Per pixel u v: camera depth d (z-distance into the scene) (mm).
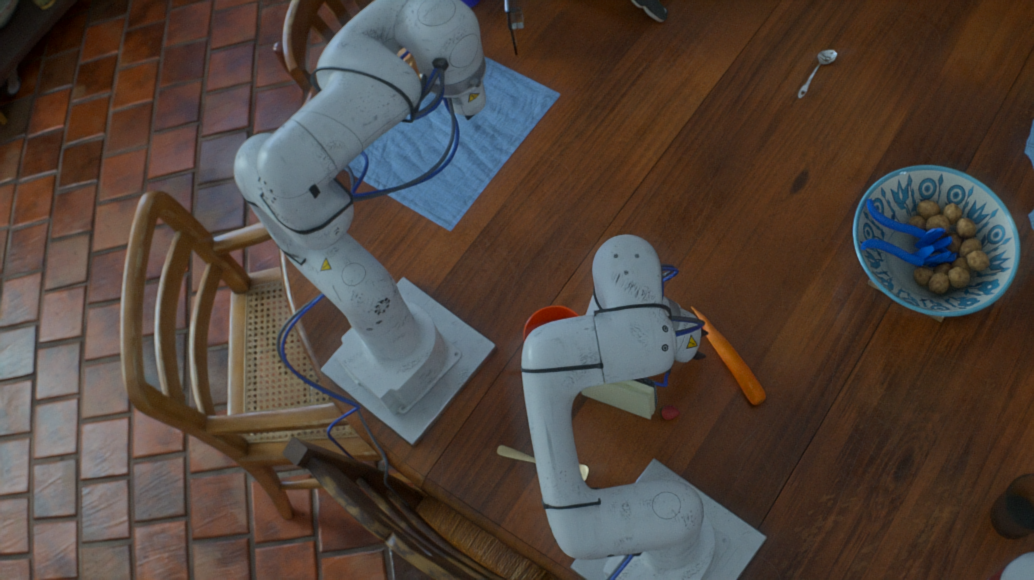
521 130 1680
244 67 2678
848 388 1500
